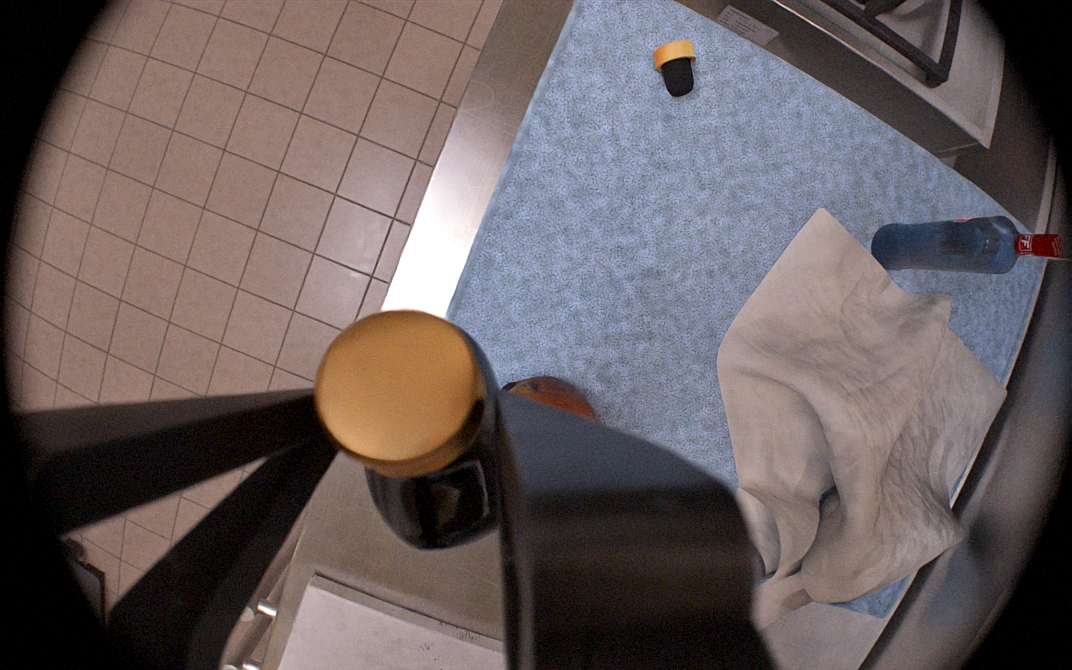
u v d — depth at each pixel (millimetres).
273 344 1130
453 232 357
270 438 79
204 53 1025
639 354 378
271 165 1076
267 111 1059
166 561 68
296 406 86
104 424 51
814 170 371
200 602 63
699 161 362
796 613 431
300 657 373
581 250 363
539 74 348
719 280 376
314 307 1127
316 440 95
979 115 449
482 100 347
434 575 391
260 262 1102
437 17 1067
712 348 383
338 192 1099
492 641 399
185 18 1007
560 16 343
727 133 361
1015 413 414
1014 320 409
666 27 345
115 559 1160
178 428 57
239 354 1125
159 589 63
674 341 379
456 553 390
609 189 359
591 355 374
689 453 393
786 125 364
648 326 376
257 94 1051
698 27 347
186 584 65
